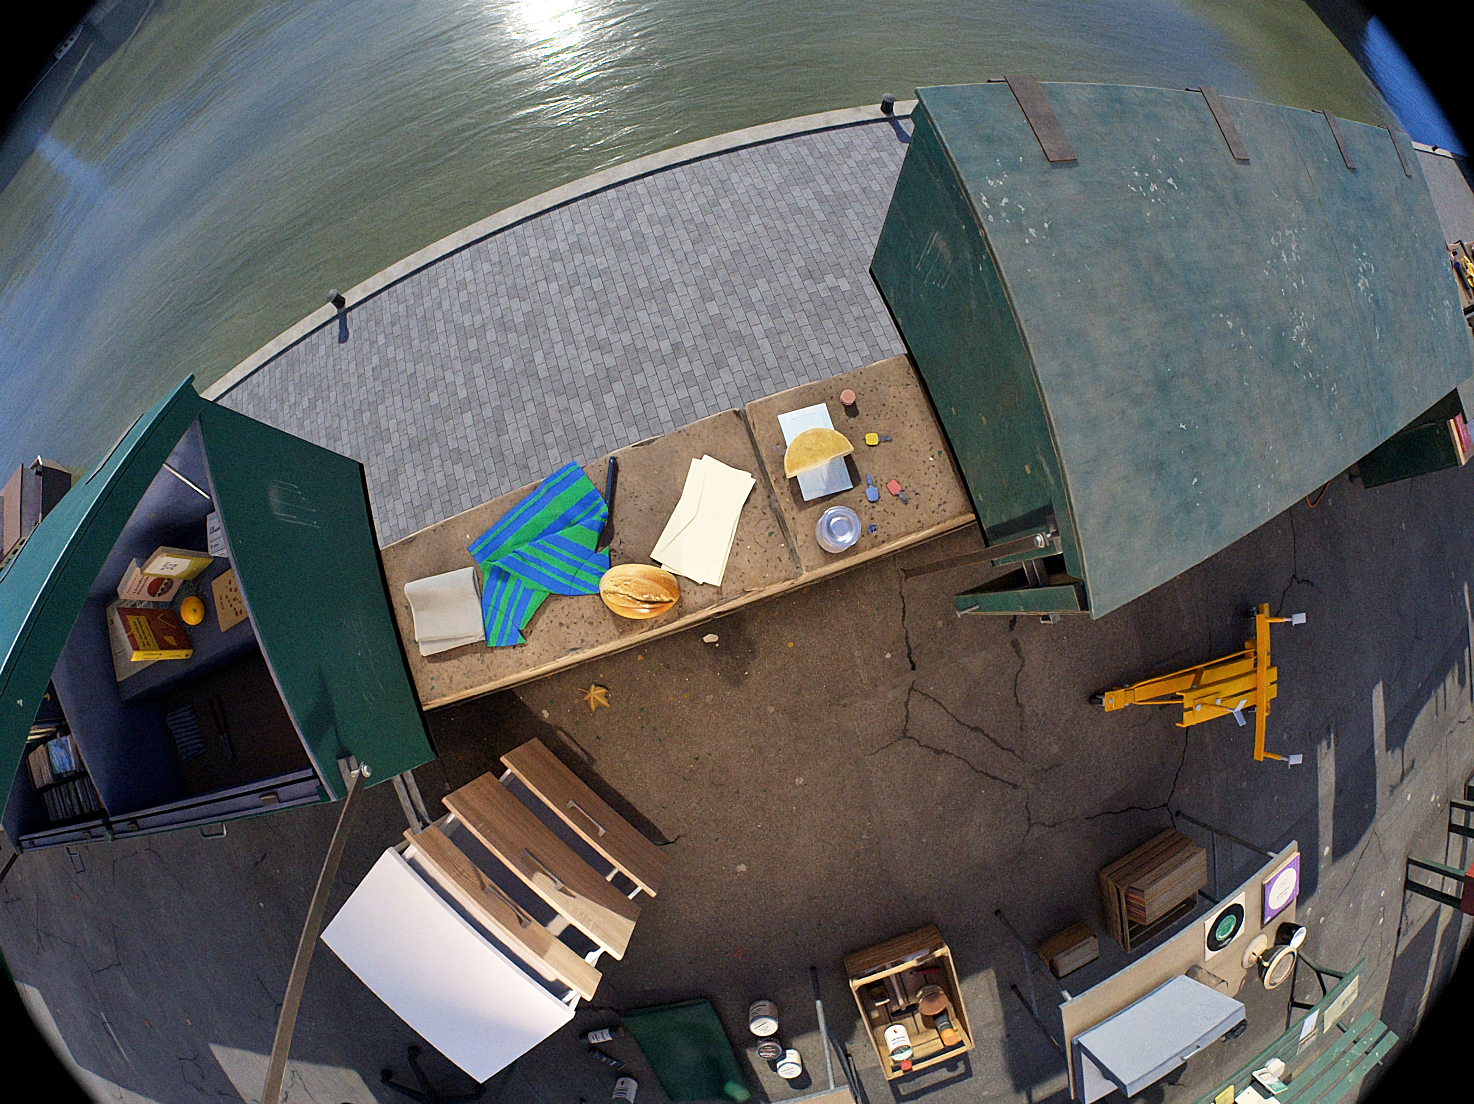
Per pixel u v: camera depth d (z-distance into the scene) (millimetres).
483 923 1266
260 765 1135
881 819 1952
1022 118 662
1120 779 1918
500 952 1168
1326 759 1842
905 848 1938
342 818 729
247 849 2015
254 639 1039
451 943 1150
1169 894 1562
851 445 1147
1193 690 1492
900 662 2003
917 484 1167
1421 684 1817
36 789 983
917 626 2012
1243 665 1845
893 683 1996
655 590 1095
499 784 1603
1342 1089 912
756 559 1166
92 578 412
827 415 1183
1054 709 1961
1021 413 831
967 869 1917
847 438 1180
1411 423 1166
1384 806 1766
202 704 1156
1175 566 767
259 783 804
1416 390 754
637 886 1669
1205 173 676
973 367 929
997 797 1940
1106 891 1823
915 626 2012
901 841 1941
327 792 779
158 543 980
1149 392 727
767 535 1169
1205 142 666
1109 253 696
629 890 1713
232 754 1132
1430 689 1805
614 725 2020
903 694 1992
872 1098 1815
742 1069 1859
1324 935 1713
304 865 2001
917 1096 1804
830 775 1976
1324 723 1862
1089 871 1886
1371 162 663
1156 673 1950
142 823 809
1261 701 1439
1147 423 734
